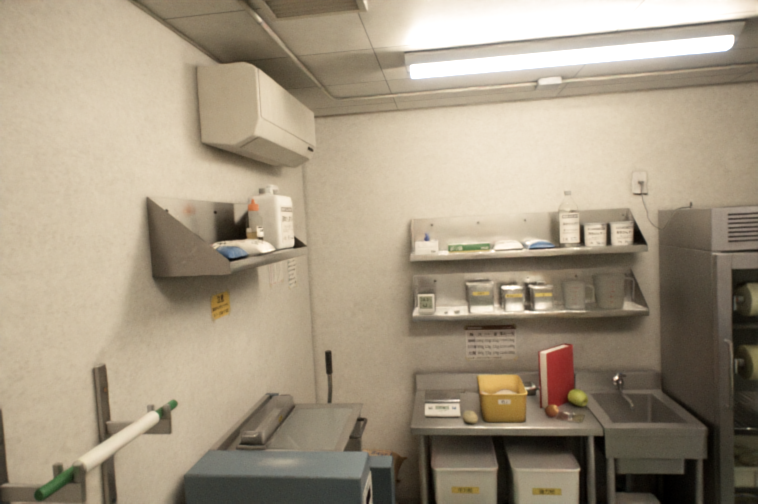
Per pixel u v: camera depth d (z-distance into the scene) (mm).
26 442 1028
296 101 2262
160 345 1520
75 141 1204
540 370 2711
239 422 1917
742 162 2837
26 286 1045
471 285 2861
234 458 1617
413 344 3142
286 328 2712
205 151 1868
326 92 2518
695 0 1669
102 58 1314
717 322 2300
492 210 3031
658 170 2896
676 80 2710
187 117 1745
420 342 3135
